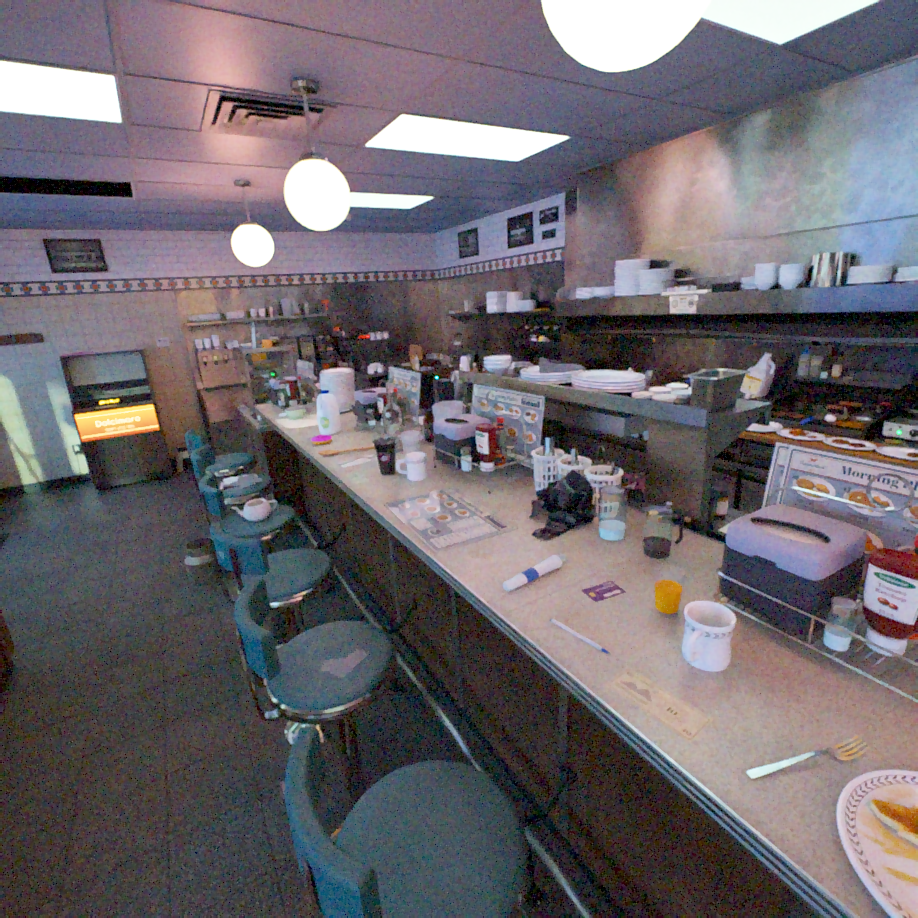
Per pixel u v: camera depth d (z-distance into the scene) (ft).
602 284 13.963
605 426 5.670
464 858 2.954
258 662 3.979
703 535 4.469
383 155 11.133
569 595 3.708
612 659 3.035
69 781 6.557
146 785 6.430
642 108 9.232
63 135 8.756
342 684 4.391
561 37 2.835
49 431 18.183
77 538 14.045
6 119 7.940
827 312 9.421
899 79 7.951
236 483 9.590
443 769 3.533
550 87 8.069
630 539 4.482
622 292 12.441
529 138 10.616
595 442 14.452
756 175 10.018
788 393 11.493
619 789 4.164
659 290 11.583
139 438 18.064
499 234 19.732
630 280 12.190
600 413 5.696
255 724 7.274
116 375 18.427
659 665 2.962
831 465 3.349
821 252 9.336
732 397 4.704
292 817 2.495
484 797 3.313
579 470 5.357
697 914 3.663
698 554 4.158
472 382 7.514
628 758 3.981
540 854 4.314
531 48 6.761
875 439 8.934
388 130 9.577
